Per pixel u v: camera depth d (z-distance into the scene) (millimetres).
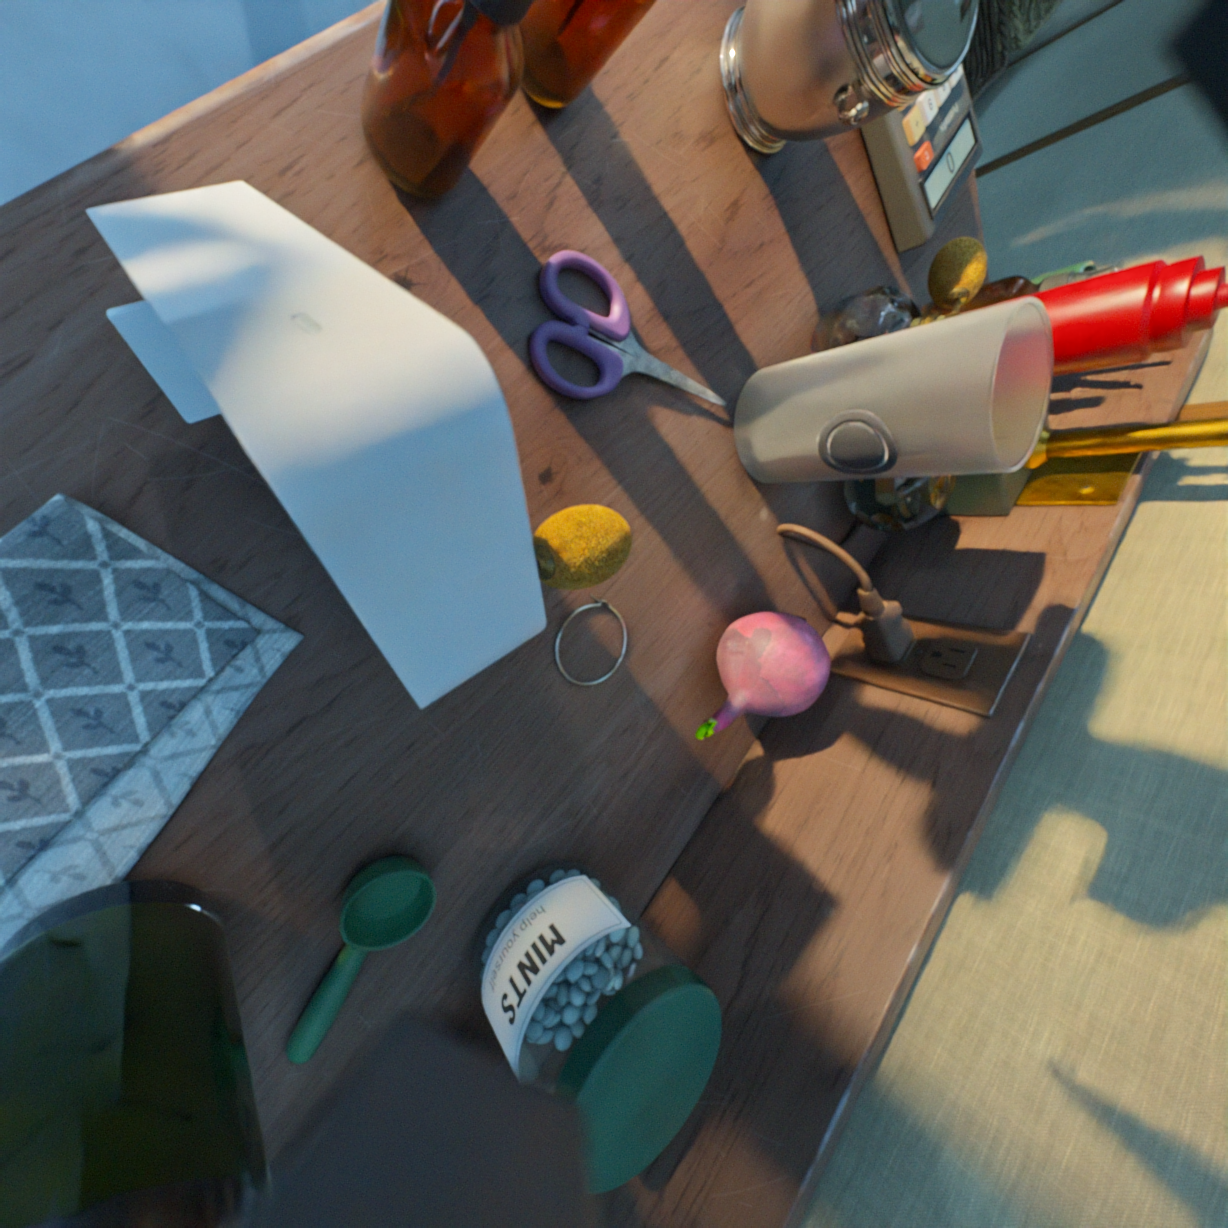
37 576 154
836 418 272
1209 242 539
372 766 233
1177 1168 202
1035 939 267
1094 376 458
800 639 307
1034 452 393
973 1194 225
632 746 327
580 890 278
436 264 213
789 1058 264
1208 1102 208
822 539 340
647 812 346
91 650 170
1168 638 323
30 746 166
